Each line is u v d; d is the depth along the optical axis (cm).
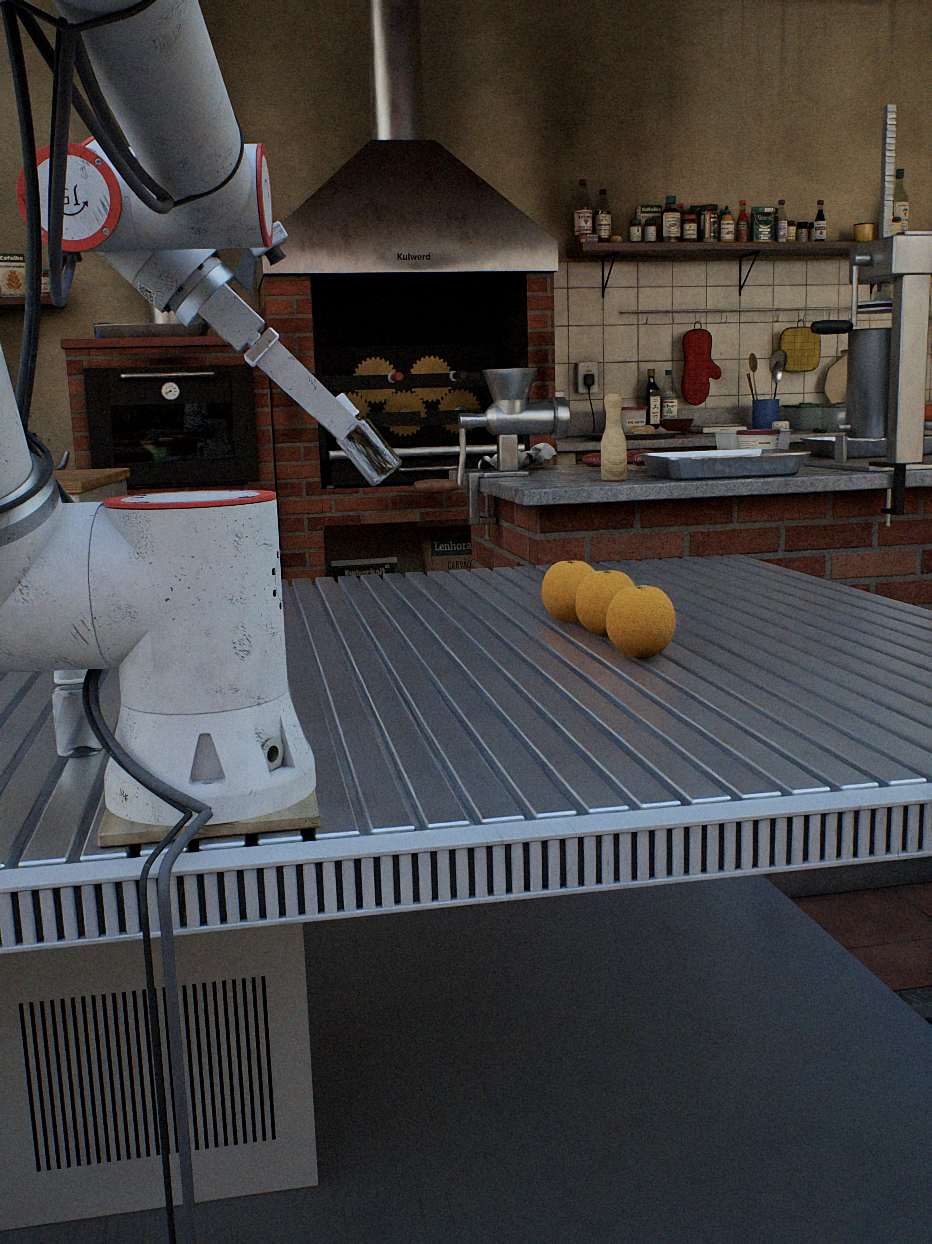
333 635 147.7
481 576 194.0
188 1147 74.9
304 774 83.4
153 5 63.4
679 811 82.4
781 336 498.8
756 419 489.8
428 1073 149.3
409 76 421.1
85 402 395.8
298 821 80.0
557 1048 154.2
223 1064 124.0
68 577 77.0
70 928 74.2
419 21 422.9
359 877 77.4
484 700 117.6
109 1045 121.3
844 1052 151.2
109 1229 122.6
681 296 493.6
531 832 79.3
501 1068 150.0
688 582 180.6
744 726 102.2
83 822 84.7
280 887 76.5
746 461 226.6
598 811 82.5
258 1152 126.5
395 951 182.8
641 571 196.1
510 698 113.8
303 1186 128.2
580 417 493.0
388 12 415.8
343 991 170.9
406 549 483.7
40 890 73.4
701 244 469.7
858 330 242.0
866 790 85.6
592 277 484.9
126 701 81.2
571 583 147.3
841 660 125.5
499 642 140.2
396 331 464.3
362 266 404.3
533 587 180.3
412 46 420.3
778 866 82.5
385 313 462.3
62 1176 123.0
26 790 90.5
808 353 502.2
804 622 147.7
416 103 424.5
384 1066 151.2
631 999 166.1
